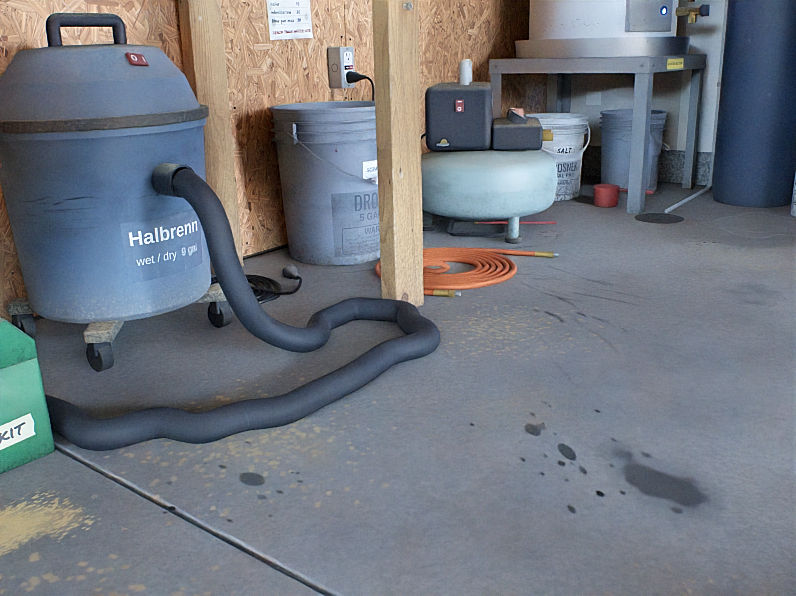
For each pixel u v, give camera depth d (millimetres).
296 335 1249
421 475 910
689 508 828
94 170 1154
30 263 1232
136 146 1171
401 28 1328
